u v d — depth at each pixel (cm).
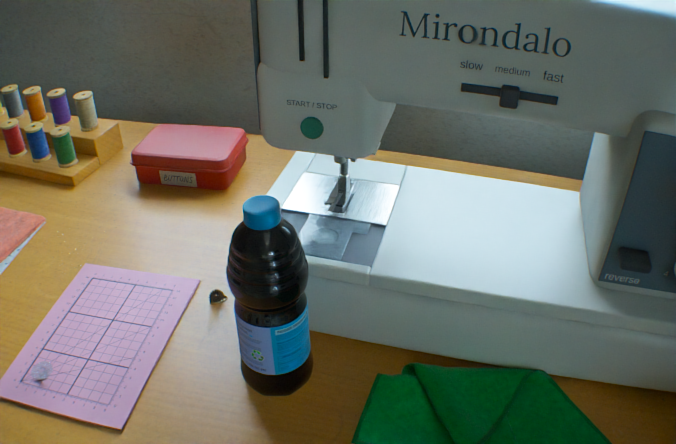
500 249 45.6
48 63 103.4
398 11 34.5
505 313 42.0
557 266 43.7
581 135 84.0
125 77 100.7
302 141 41.9
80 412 42.0
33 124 70.9
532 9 32.2
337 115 39.8
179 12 90.3
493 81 35.5
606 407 42.5
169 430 41.4
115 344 48.1
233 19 88.7
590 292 41.2
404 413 42.2
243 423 42.2
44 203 67.1
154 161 67.4
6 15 99.1
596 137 45.2
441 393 42.4
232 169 69.4
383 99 38.9
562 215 49.5
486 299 41.6
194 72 96.4
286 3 36.2
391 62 36.7
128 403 43.0
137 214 64.9
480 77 35.6
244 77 94.4
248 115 98.6
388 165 56.5
